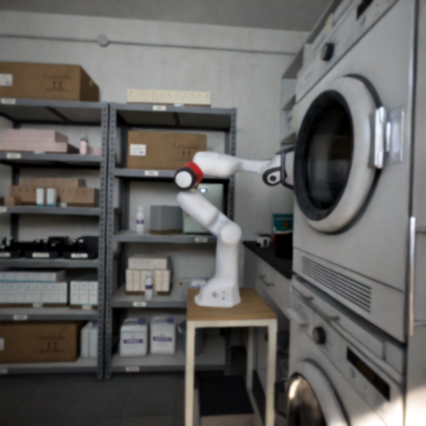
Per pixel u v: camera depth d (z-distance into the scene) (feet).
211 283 4.077
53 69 5.638
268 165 3.858
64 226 6.901
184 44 6.977
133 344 5.983
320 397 2.449
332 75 2.641
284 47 7.249
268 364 3.666
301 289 3.248
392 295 1.783
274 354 3.642
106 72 6.921
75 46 6.855
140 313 7.073
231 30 7.139
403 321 1.687
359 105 1.983
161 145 5.874
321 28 5.159
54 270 6.122
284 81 7.193
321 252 2.798
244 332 6.889
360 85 2.071
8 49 6.738
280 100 7.262
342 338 2.339
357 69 2.223
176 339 6.345
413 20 1.659
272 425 3.654
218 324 3.557
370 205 2.023
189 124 6.912
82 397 5.162
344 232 2.371
